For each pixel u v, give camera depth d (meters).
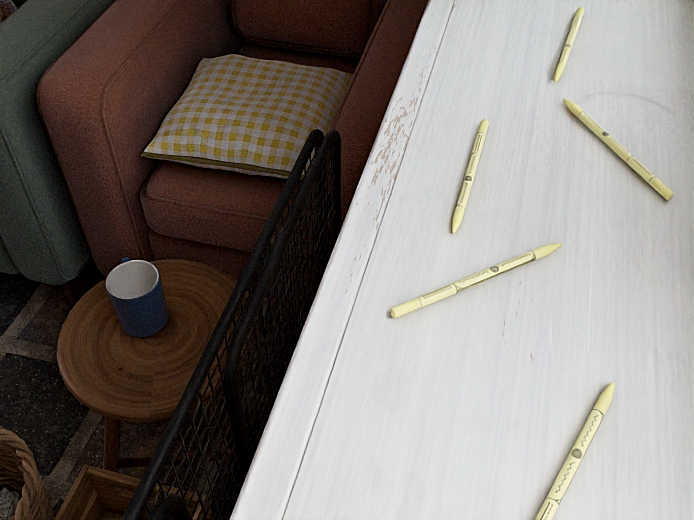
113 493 1.187
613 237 0.491
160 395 1.078
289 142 1.155
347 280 0.464
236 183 1.215
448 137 0.565
